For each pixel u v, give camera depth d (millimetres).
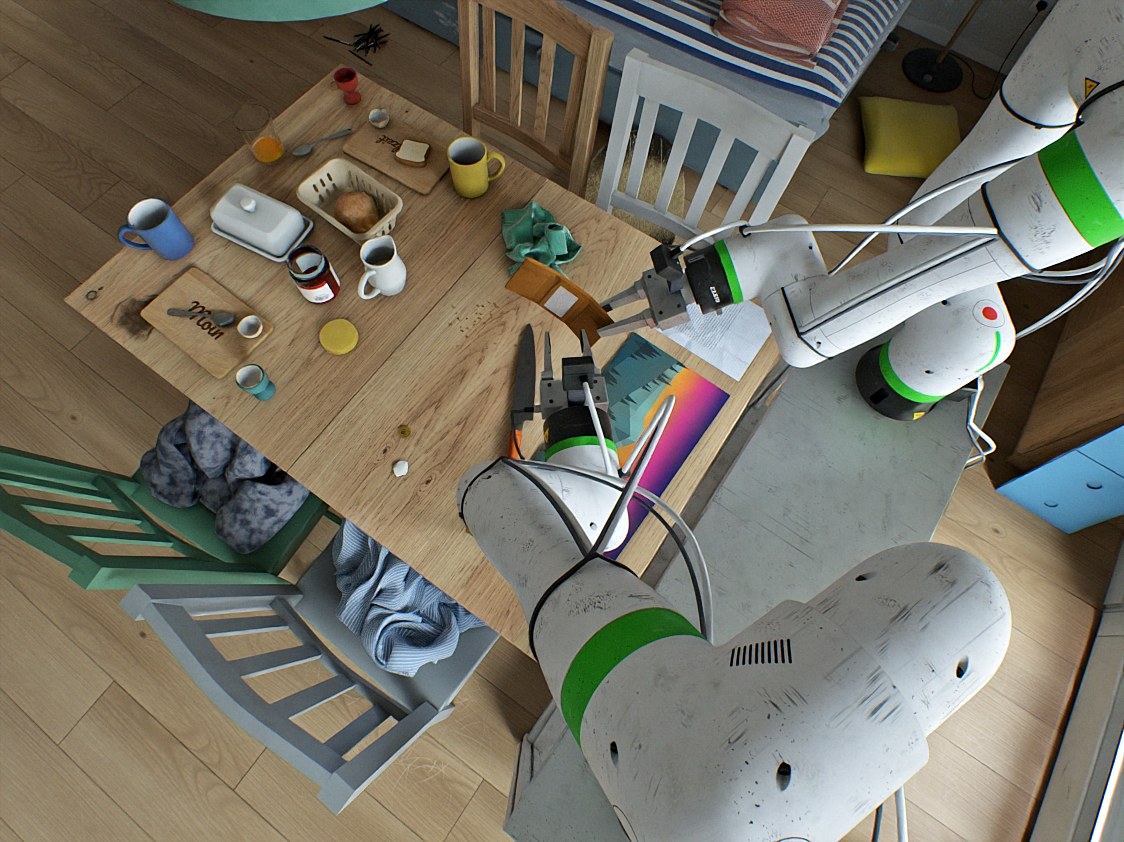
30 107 2299
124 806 1463
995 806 1516
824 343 838
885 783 336
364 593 1146
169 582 951
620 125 1315
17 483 976
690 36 1832
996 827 1498
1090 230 600
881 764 332
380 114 1304
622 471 805
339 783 714
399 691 1171
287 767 1507
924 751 343
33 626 1610
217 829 1453
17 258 2041
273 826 1459
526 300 1164
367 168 1274
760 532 1003
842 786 326
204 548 1261
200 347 1098
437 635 1157
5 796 1462
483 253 1202
